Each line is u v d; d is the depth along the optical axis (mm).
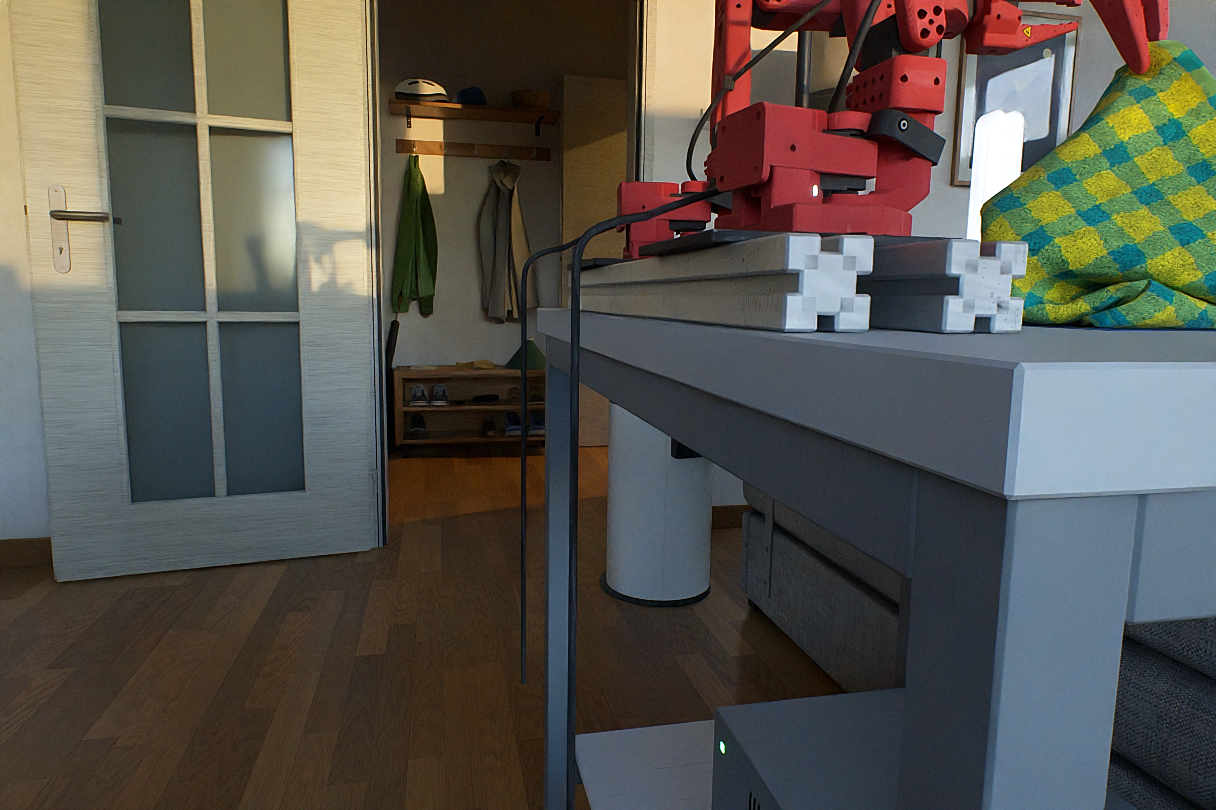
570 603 441
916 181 443
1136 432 178
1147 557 196
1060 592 191
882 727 818
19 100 2018
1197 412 181
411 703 1580
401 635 1895
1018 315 335
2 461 2288
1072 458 175
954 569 206
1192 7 2992
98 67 2071
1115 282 459
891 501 234
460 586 2222
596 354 670
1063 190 469
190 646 1819
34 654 1766
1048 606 191
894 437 215
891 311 365
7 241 2218
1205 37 3023
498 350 4278
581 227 4166
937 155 440
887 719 834
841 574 1600
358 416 2438
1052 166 480
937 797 214
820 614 1662
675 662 1777
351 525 2473
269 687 1635
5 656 1755
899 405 213
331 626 1940
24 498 2314
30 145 2039
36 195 2057
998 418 175
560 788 1033
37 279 2082
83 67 2060
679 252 447
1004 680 191
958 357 190
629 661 1778
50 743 1421
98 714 1520
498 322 4192
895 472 232
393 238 4079
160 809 1244
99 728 1472
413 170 3964
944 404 194
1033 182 479
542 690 1640
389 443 4047
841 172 426
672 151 2613
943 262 327
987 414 178
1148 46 486
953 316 328
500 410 4287
